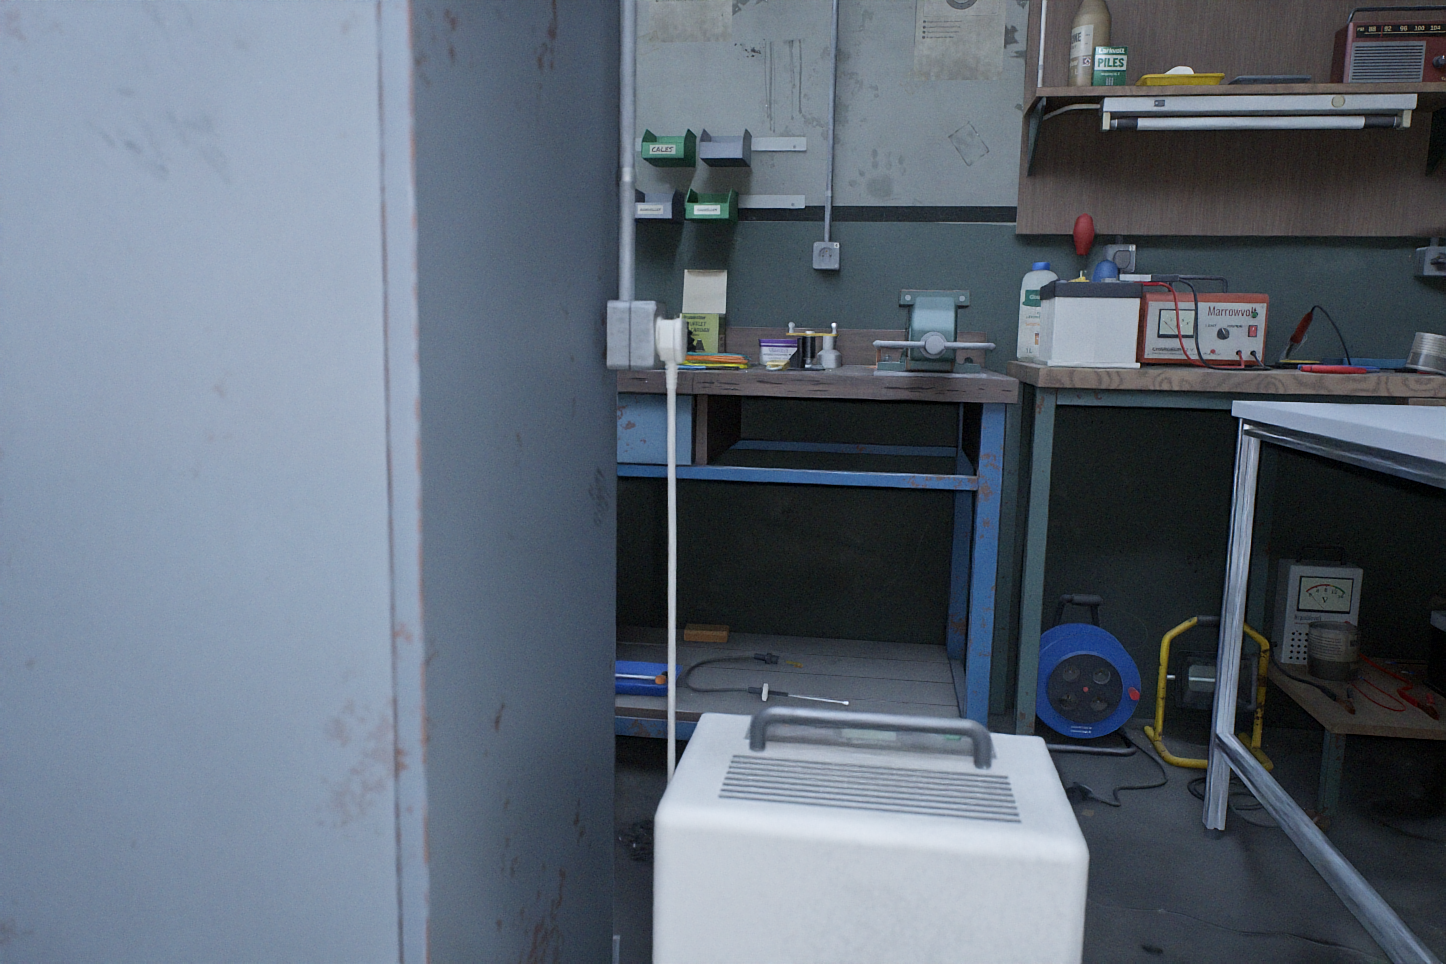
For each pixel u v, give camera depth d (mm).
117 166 637
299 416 641
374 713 661
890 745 979
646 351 1017
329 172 618
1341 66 2295
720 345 2605
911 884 823
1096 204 2534
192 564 665
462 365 693
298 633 661
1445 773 2410
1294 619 2524
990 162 2594
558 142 876
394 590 648
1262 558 2578
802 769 925
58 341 658
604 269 1037
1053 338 2190
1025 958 817
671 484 1058
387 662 655
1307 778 2367
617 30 1057
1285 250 2522
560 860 969
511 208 772
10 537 682
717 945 854
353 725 664
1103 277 2492
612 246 1064
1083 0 2402
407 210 614
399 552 644
